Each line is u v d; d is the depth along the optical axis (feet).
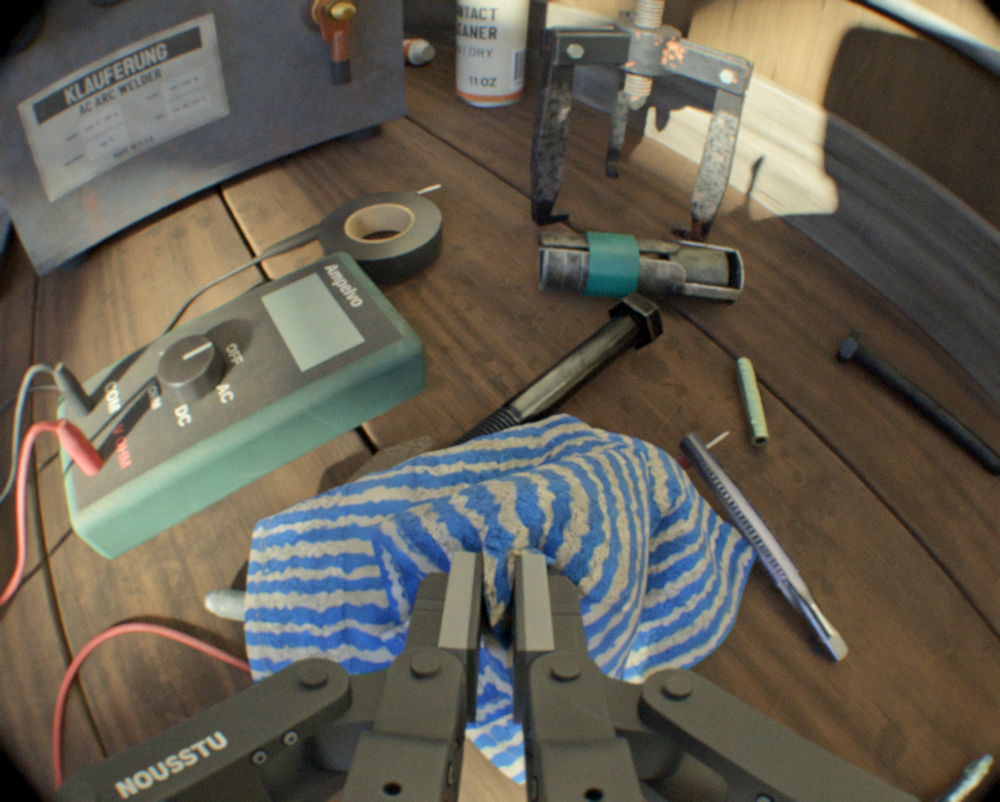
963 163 0.816
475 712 0.324
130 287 1.031
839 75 0.972
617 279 0.948
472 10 1.335
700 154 1.387
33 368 0.567
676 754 0.258
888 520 0.754
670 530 0.629
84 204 0.951
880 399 0.914
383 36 1.162
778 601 0.678
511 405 0.792
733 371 0.935
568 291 1.039
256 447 0.703
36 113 0.706
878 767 0.504
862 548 0.724
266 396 0.709
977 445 0.805
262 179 1.301
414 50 1.814
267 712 0.233
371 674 0.294
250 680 0.582
